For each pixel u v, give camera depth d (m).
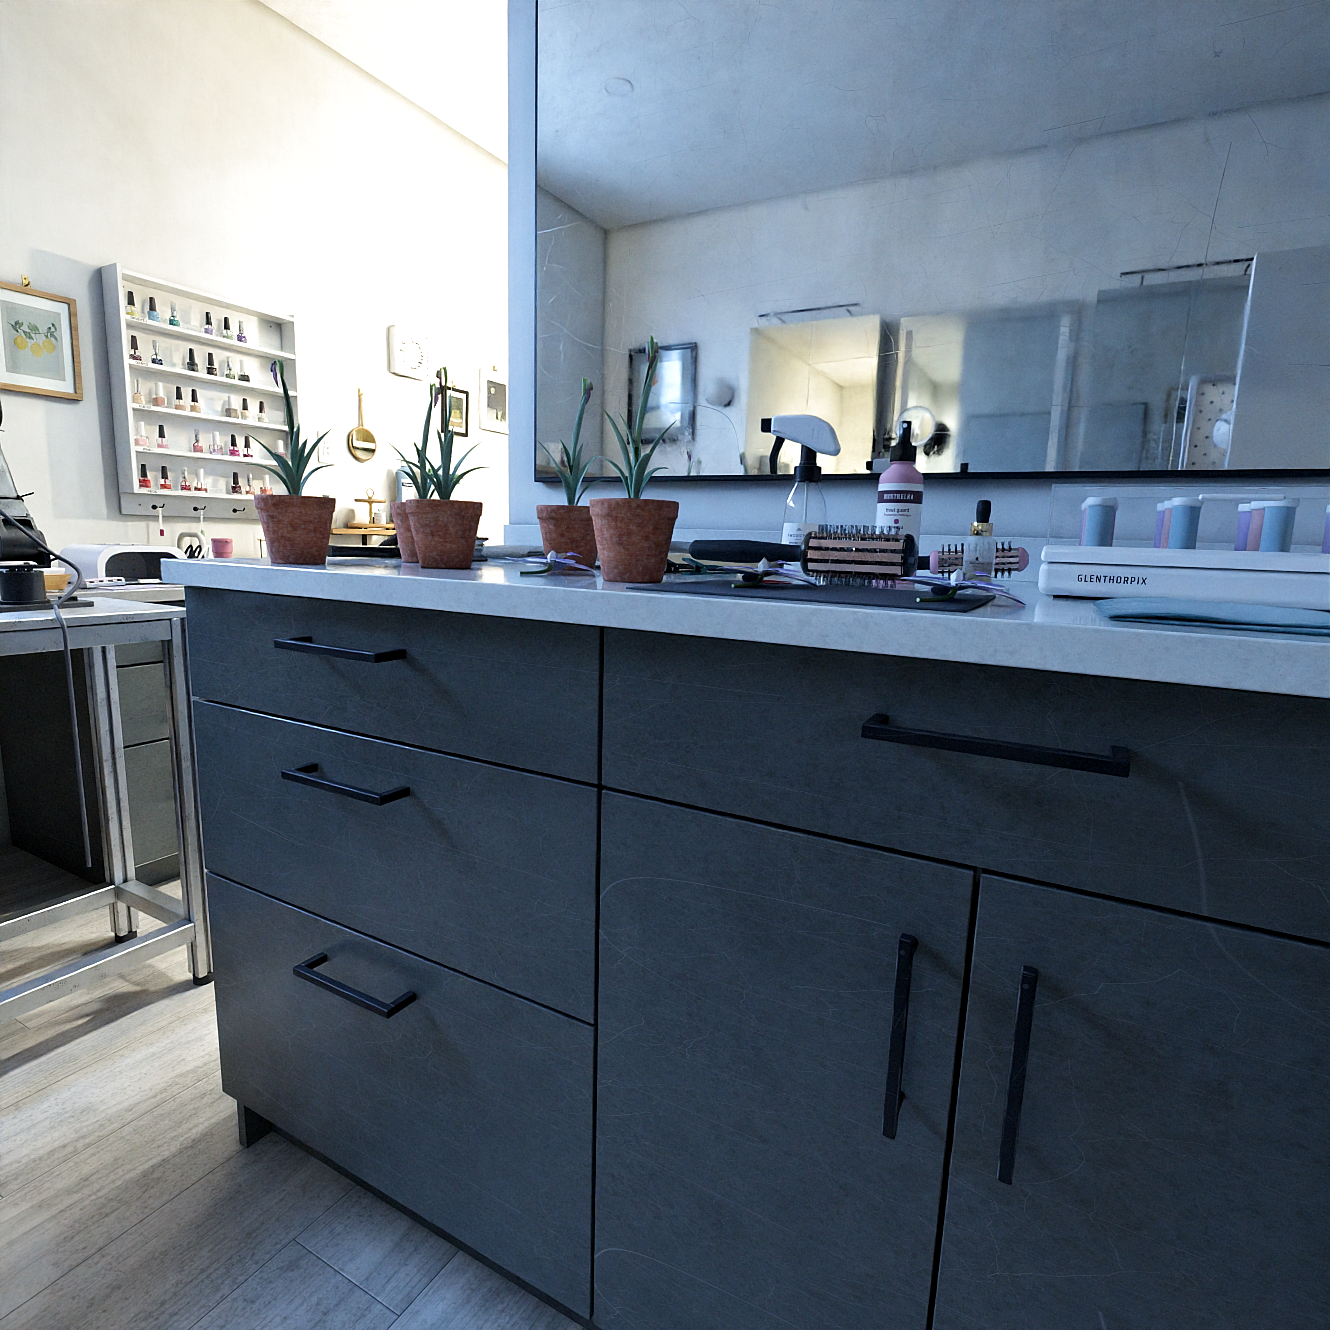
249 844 0.962
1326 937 0.440
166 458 2.343
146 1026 1.364
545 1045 0.756
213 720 0.965
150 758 1.803
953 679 0.523
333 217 2.764
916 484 0.851
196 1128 1.137
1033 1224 0.544
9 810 2.080
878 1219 0.603
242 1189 1.035
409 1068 0.865
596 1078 0.737
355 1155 0.938
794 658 0.577
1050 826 0.505
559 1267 0.788
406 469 3.082
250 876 0.970
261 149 2.508
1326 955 0.442
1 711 2.023
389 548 1.166
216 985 1.046
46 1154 1.080
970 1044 0.550
